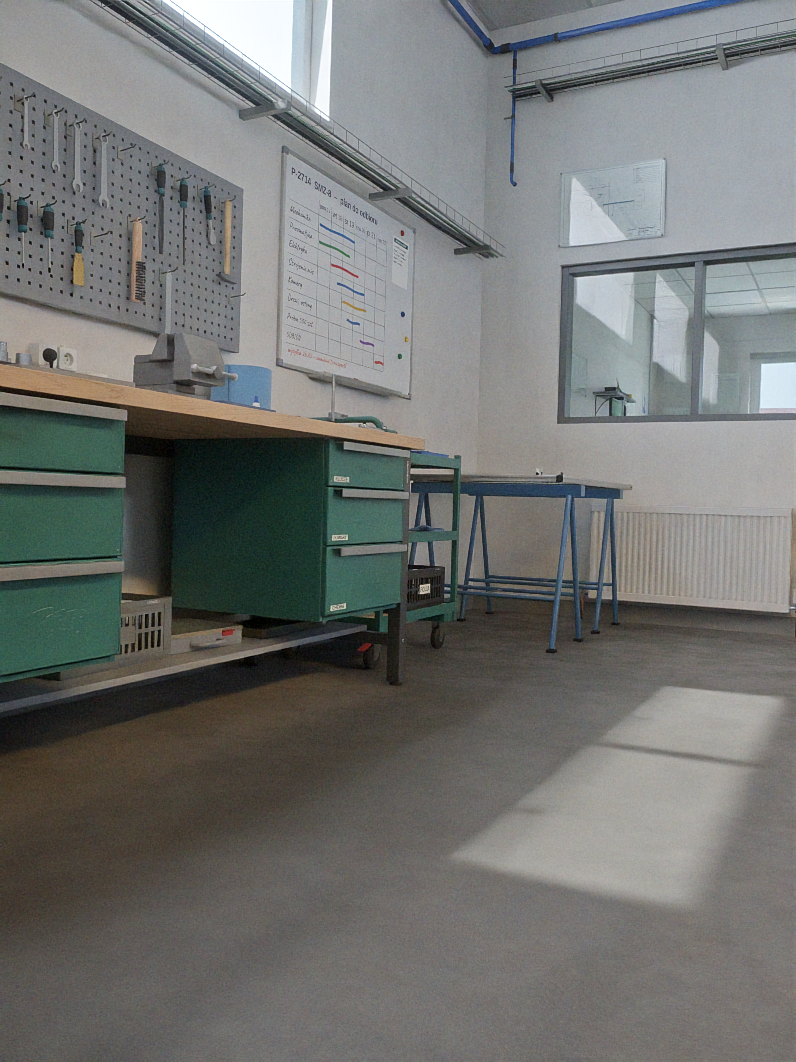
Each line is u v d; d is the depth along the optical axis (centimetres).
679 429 501.1
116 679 217.4
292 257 372.7
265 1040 105.9
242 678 321.4
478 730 256.5
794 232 472.7
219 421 224.8
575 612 431.3
